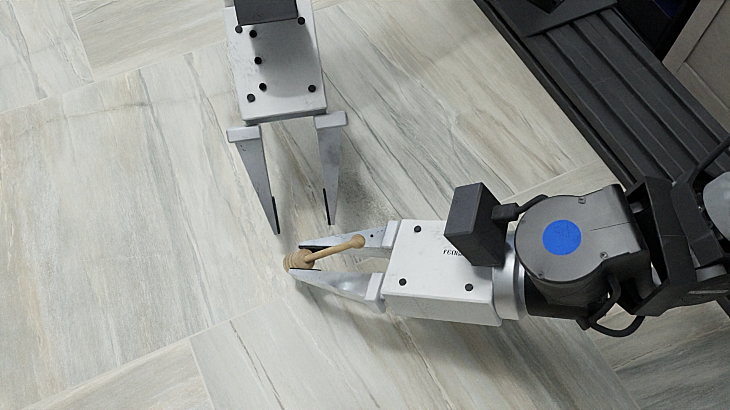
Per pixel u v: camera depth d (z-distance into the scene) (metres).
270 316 0.603
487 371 0.582
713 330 0.607
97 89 0.737
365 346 0.590
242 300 0.610
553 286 0.383
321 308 0.608
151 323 0.596
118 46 0.771
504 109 0.738
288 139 0.708
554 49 0.742
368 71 0.762
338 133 0.531
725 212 0.384
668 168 0.652
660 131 0.677
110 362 0.576
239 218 0.655
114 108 0.723
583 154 0.708
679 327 0.608
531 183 0.687
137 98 0.731
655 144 0.668
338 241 0.555
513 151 0.708
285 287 0.618
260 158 0.527
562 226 0.388
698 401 0.573
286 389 0.568
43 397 0.559
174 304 0.606
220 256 0.633
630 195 0.439
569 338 0.600
